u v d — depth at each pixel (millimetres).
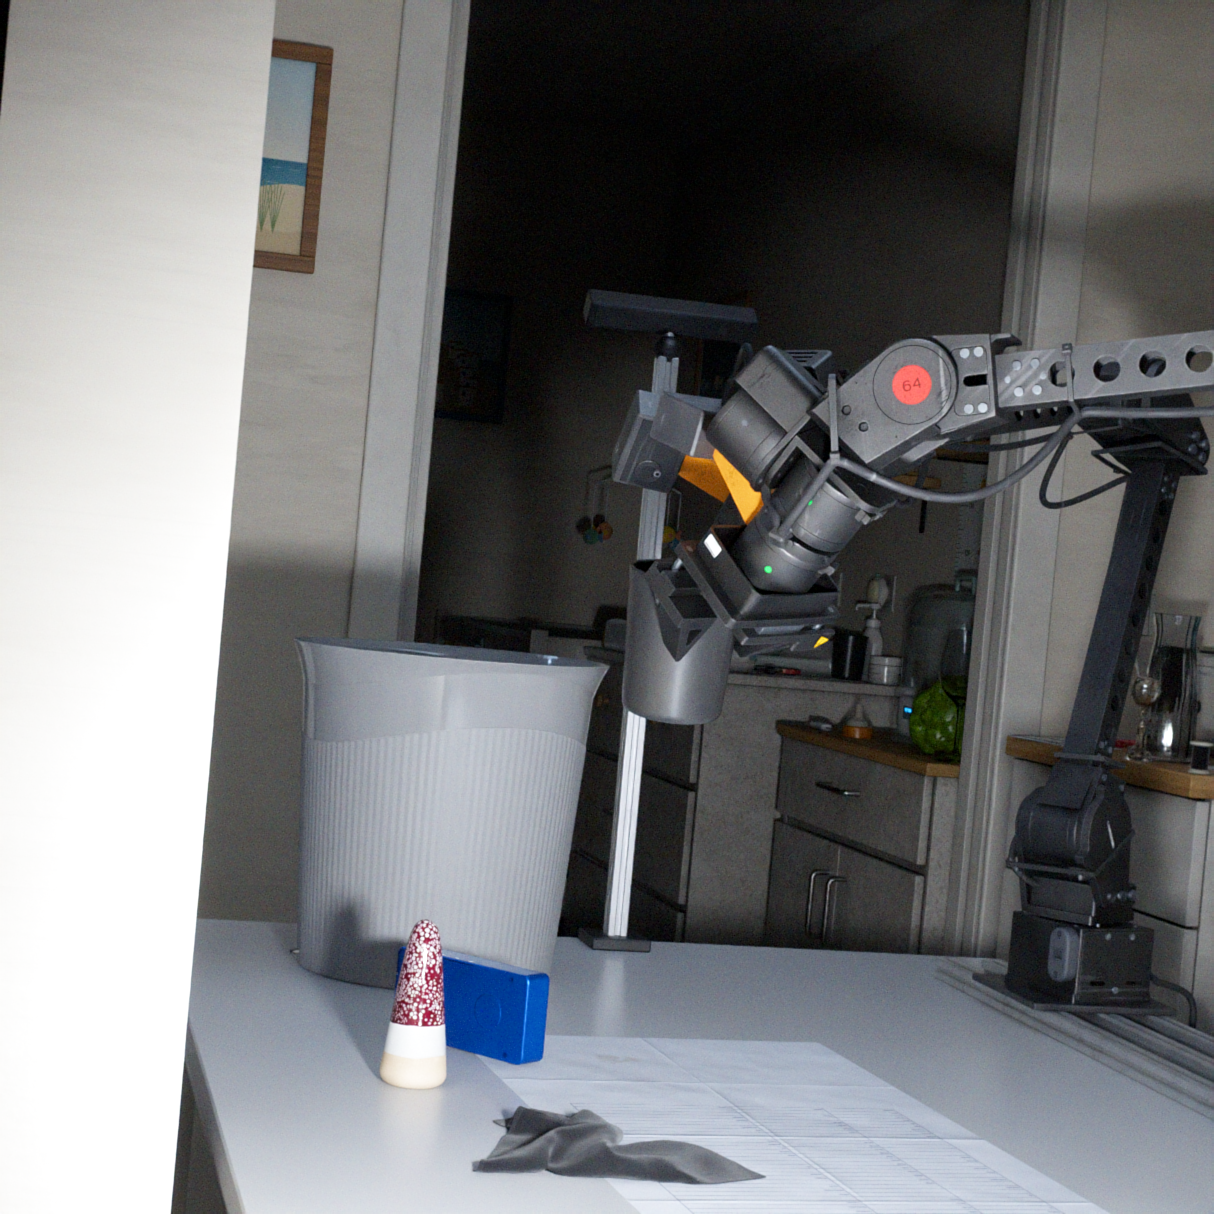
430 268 3219
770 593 1452
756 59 6130
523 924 1960
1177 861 2964
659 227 7240
